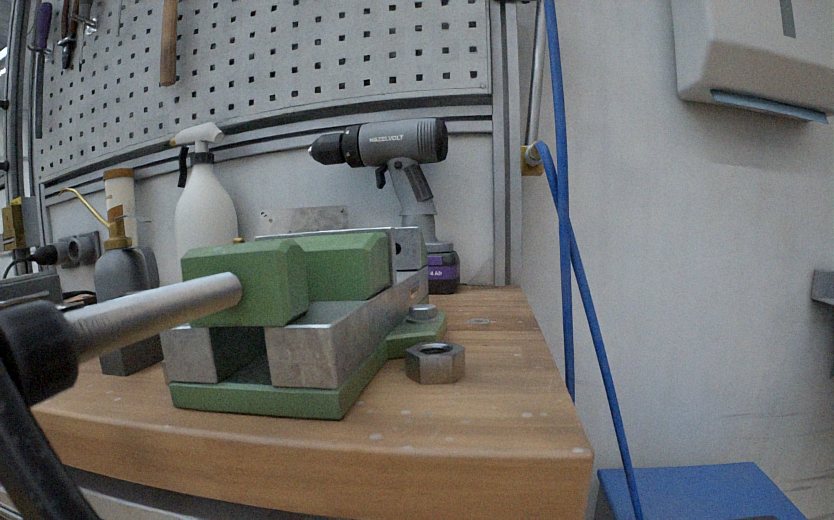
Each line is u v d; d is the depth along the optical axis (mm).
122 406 195
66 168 589
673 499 587
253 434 171
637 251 642
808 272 608
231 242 566
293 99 528
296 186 591
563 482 158
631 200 620
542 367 250
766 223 597
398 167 498
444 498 166
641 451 743
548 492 160
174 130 554
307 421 185
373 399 209
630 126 585
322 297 229
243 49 509
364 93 518
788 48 402
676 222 620
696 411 708
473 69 496
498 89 515
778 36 399
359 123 547
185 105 541
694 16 442
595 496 780
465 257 598
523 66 577
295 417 187
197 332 179
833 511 741
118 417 182
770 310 638
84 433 184
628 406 720
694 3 432
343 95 521
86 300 612
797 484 730
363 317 216
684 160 589
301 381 180
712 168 586
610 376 478
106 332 97
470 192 571
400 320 304
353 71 510
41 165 591
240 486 177
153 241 641
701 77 469
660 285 653
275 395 183
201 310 144
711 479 625
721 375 684
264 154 581
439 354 226
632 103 574
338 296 228
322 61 508
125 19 497
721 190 594
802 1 372
